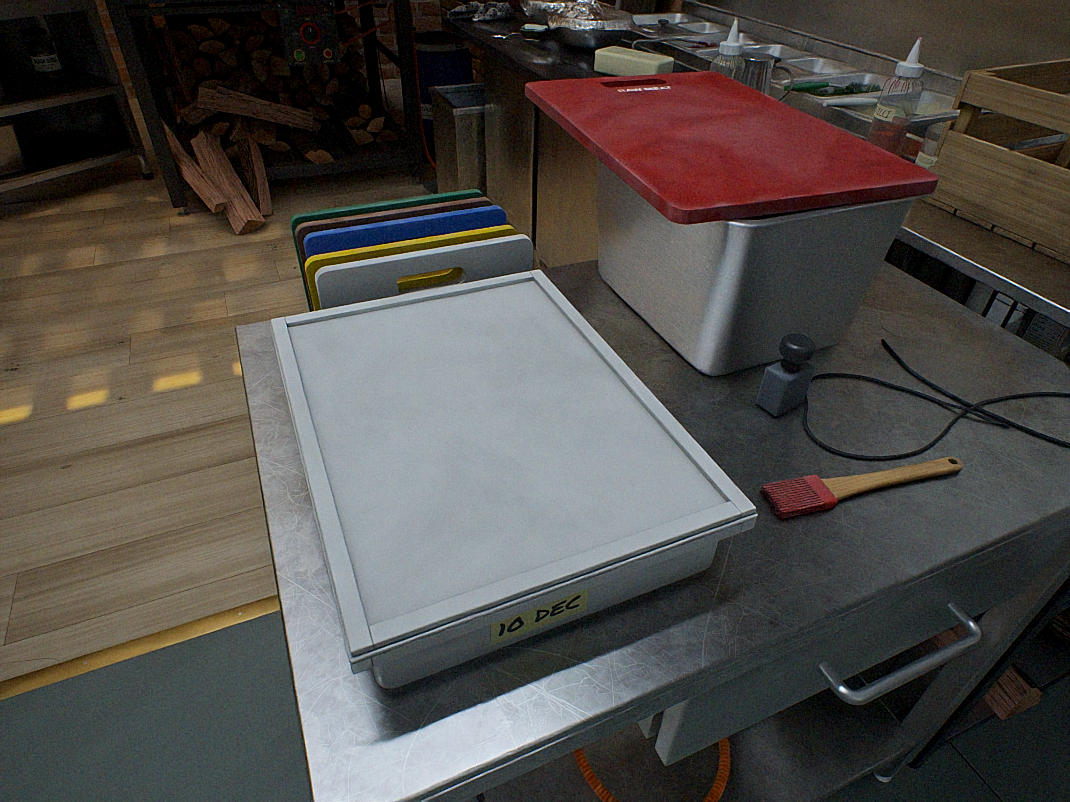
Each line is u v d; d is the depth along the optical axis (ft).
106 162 10.542
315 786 1.360
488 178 7.983
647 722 1.943
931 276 4.819
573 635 1.641
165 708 4.303
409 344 2.145
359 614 1.356
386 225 3.130
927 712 3.484
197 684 4.433
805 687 2.014
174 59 10.354
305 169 10.384
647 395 1.940
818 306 2.421
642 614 1.692
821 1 6.085
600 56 5.801
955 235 3.209
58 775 3.976
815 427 2.278
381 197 10.841
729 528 1.603
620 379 2.022
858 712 3.727
